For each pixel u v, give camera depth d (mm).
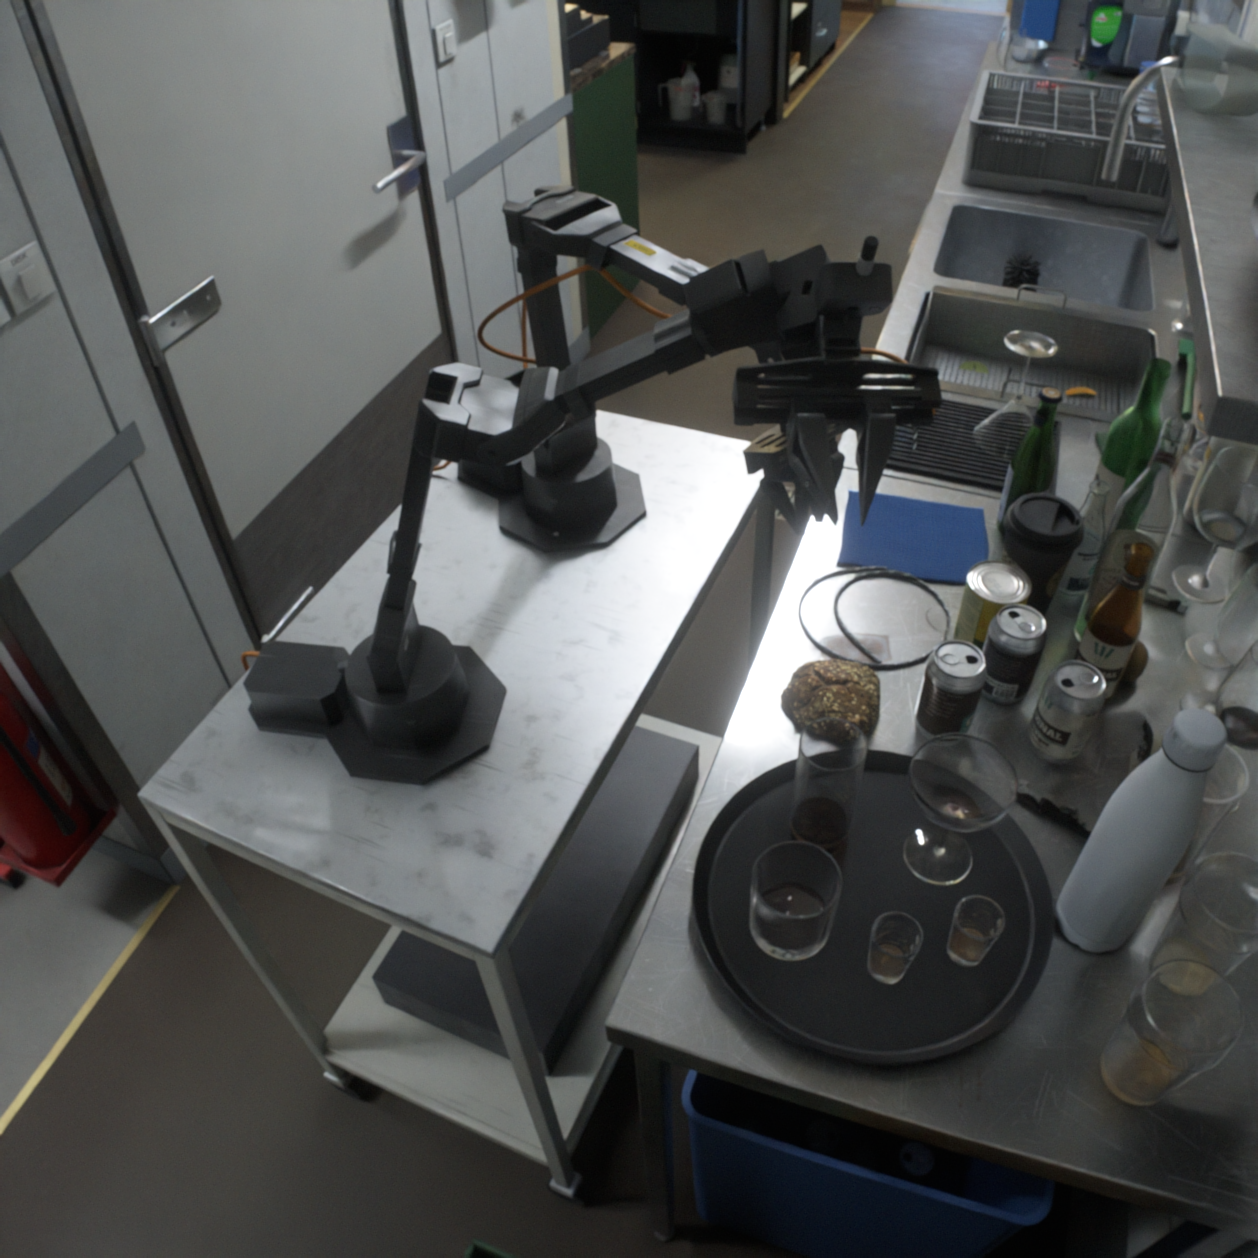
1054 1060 865
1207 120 945
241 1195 1599
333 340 2176
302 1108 1711
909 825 1054
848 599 1313
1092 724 1056
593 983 1629
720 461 1497
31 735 1695
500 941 959
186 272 1711
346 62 1962
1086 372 1918
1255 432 570
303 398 2126
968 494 1464
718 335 799
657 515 1411
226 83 1672
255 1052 1788
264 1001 1864
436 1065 1553
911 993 917
